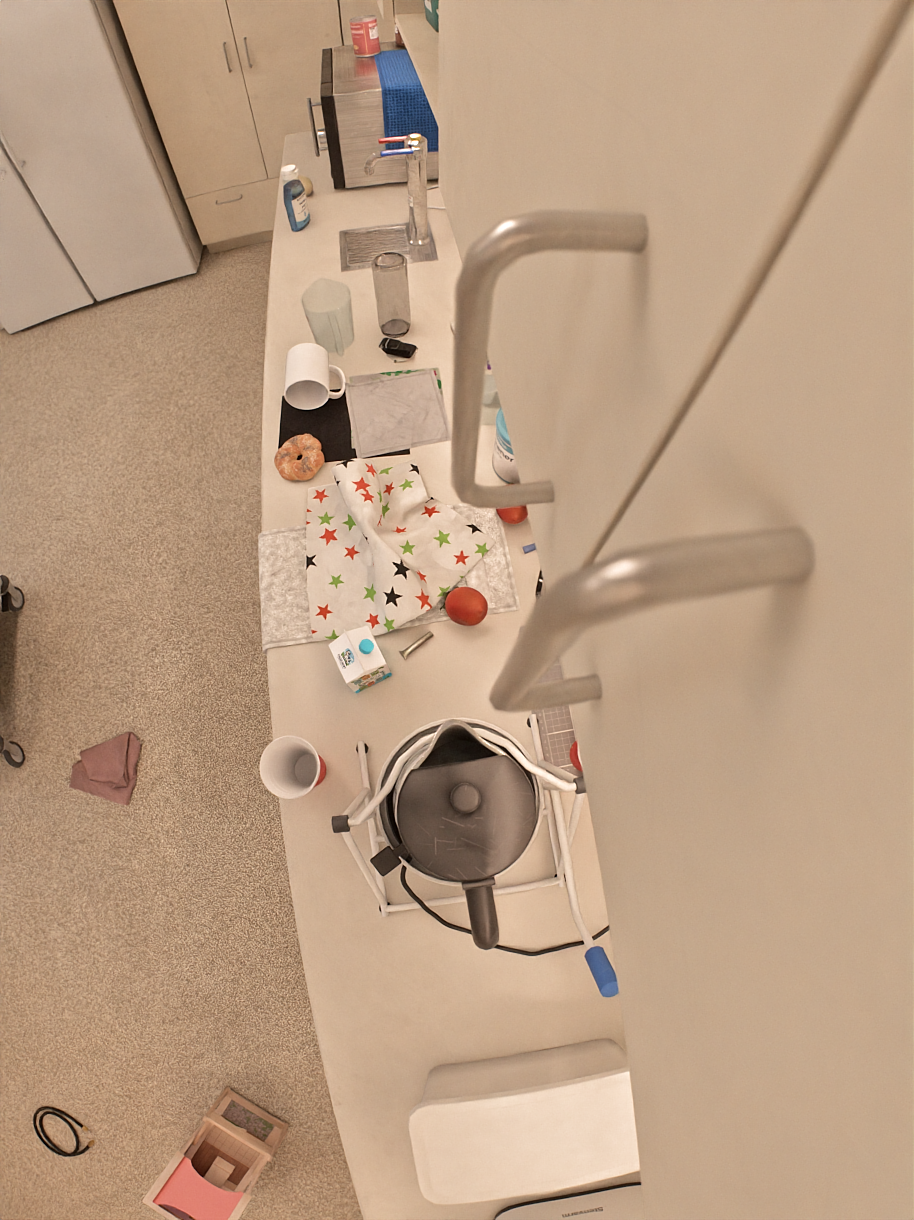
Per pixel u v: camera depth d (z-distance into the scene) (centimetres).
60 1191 101.8
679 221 8.9
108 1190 105.2
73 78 112.9
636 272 11.3
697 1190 11.3
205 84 144.0
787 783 8.8
